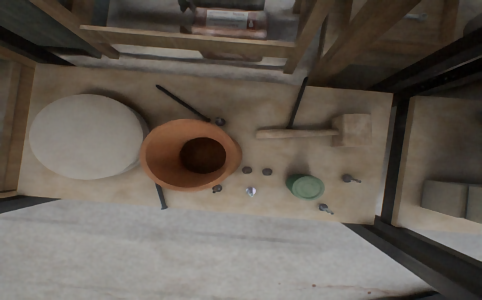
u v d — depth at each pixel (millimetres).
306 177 349
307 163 419
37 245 659
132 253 659
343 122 365
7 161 440
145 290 659
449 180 419
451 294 232
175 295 659
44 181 419
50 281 659
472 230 419
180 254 659
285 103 419
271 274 659
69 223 659
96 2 607
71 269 659
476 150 419
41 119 359
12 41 352
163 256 659
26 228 659
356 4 493
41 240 659
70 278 659
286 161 419
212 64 659
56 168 359
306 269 659
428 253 343
